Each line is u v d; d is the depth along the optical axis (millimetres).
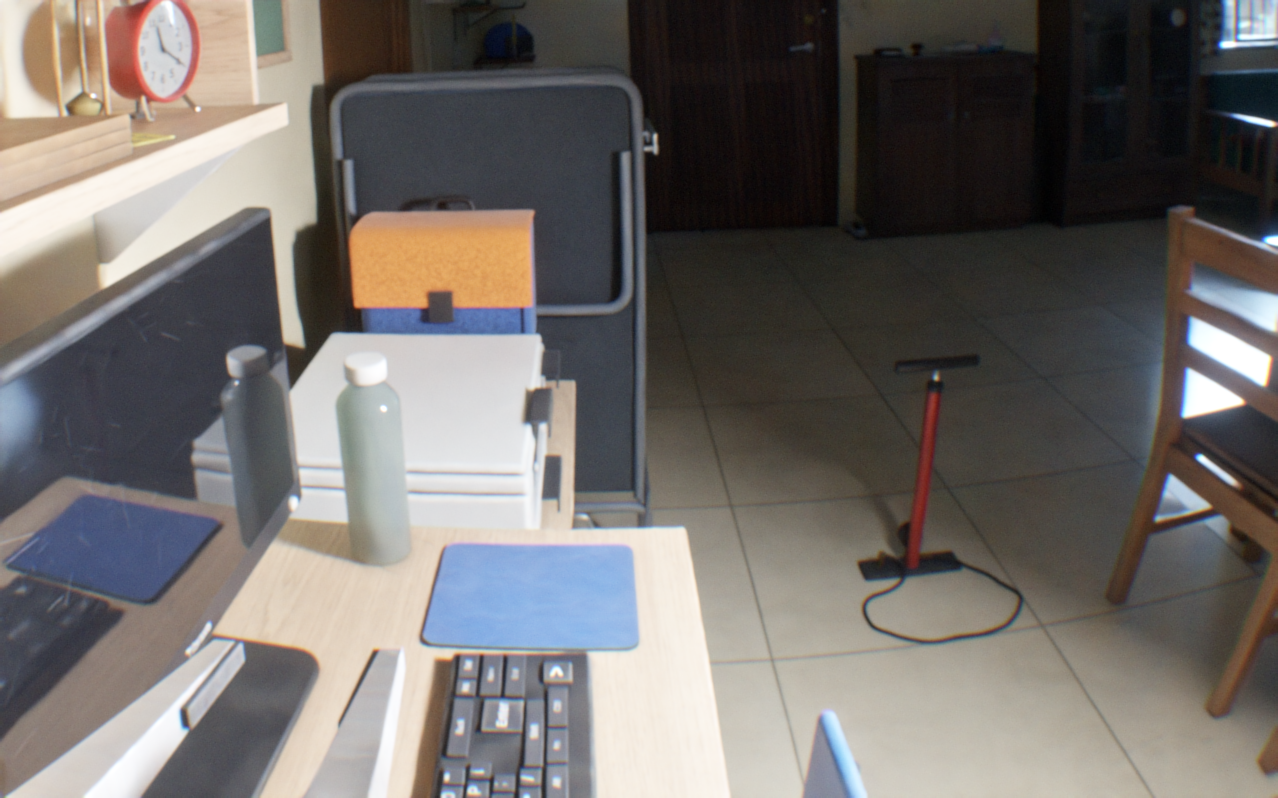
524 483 954
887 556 1725
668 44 4651
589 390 1638
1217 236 1233
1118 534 1654
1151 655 1245
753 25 4578
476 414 1092
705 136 4670
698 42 4625
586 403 1642
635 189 1583
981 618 1500
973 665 1370
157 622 546
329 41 2130
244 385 729
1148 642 1283
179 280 631
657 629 722
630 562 827
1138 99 3971
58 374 476
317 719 625
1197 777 924
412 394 1161
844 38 4525
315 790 118
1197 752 975
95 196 506
